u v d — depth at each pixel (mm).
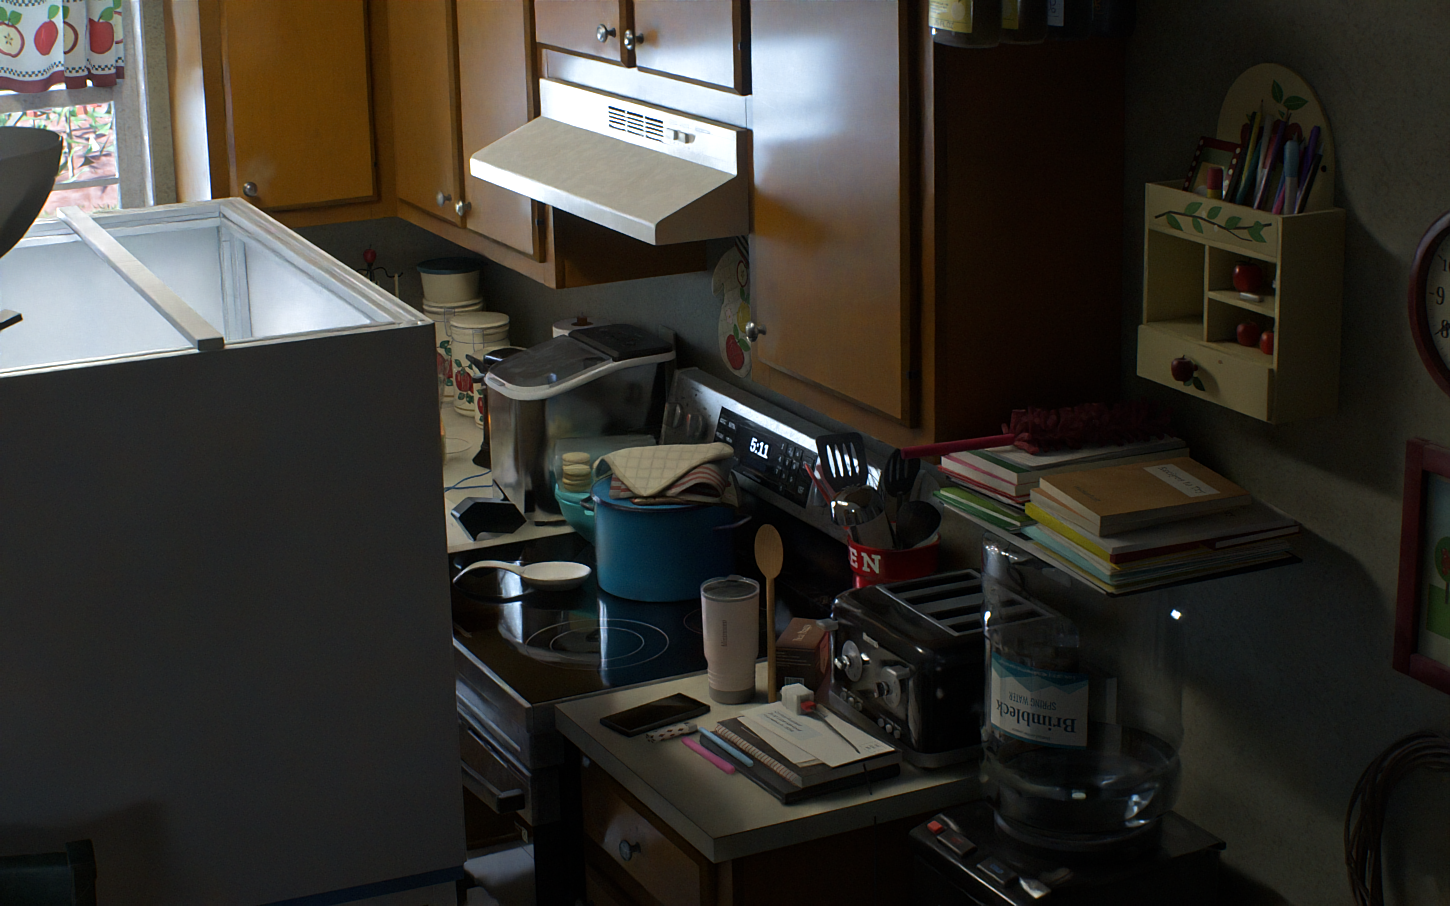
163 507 3117
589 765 3624
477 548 4384
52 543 3066
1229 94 3023
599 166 3887
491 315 5290
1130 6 3069
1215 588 3208
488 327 5214
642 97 3900
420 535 3276
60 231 4051
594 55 4001
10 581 3055
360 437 3207
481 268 5345
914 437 3268
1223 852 3269
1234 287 2989
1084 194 3238
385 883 3385
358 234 5383
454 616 4039
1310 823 3087
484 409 4880
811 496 3963
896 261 3205
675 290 4618
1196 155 3064
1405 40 2725
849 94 3254
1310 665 3046
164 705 3181
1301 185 2881
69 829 3165
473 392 5249
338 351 3167
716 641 3620
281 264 3782
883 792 3323
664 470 4075
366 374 3190
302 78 4907
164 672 3170
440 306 5325
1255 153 2965
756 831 3225
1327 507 2974
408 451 3240
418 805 3371
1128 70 3220
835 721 3465
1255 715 3165
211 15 4811
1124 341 3320
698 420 4364
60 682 3114
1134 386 3314
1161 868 3123
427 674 3329
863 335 3314
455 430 5171
